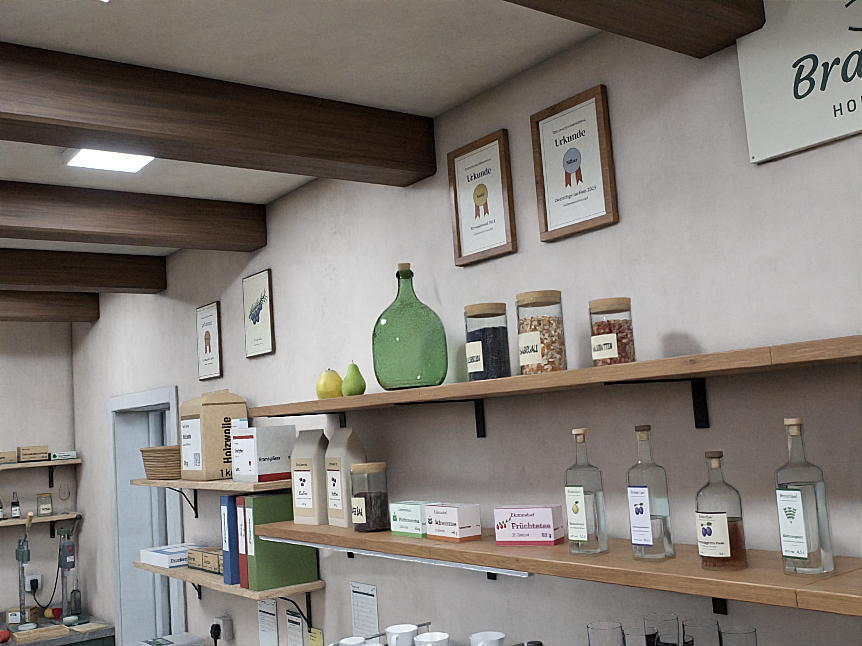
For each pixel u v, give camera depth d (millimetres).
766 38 1659
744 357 1394
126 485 4741
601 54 2012
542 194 2135
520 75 2227
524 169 2212
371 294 2761
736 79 1731
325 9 1814
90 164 2614
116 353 4734
